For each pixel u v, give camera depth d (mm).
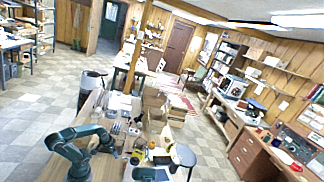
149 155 1277
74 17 5514
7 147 1948
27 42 3028
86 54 5384
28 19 3838
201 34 6441
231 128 3349
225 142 3460
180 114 3272
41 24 3978
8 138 2049
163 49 6505
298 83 2771
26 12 4101
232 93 3661
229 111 3311
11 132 2132
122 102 1862
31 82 3224
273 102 3100
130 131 1407
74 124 1212
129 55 4457
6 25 3182
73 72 4168
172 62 6800
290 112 2779
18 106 2561
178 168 1254
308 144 2192
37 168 1827
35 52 3910
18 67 3136
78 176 854
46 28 5113
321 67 2538
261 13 1945
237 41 4534
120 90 3732
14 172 1739
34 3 3633
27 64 3810
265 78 3384
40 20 4093
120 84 3927
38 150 2012
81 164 827
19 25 3338
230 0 1815
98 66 5083
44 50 4450
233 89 3599
